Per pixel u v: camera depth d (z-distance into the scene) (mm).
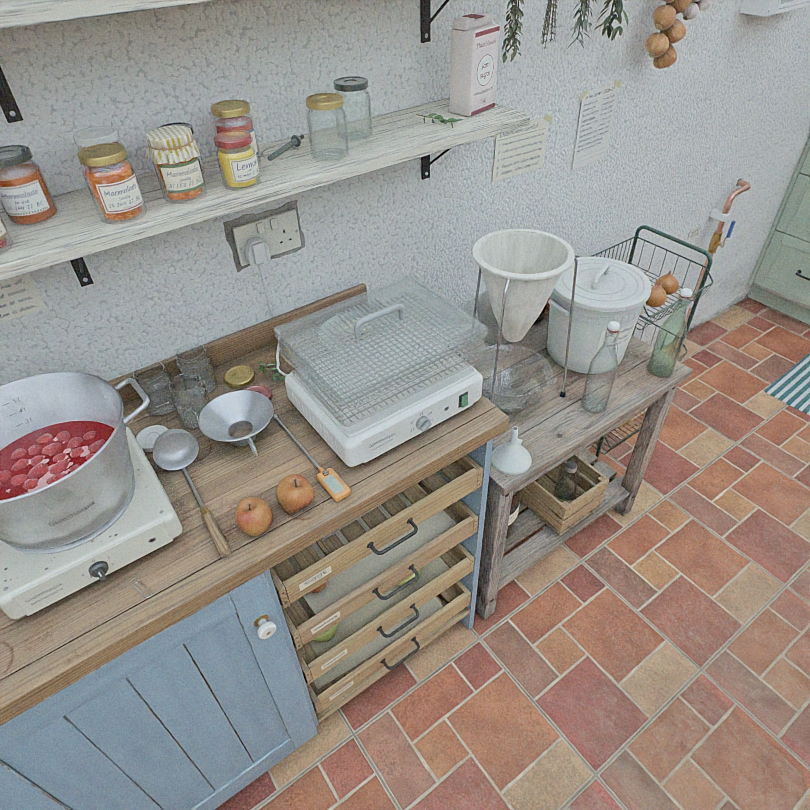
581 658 1745
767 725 1598
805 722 1601
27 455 968
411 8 1206
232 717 1225
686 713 1625
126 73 979
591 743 1576
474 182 1562
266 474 1113
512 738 1590
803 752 1548
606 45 1577
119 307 1182
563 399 1603
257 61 1088
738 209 2540
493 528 1532
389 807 1481
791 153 2551
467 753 1566
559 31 1460
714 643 1767
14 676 844
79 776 1023
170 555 987
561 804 1477
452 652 1767
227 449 1164
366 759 1563
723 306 3021
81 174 1019
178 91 1038
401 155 1123
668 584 1915
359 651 1592
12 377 1133
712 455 2319
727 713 1624
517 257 1407
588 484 1981
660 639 1781
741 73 2012
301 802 1494
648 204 2108
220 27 1023
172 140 902
